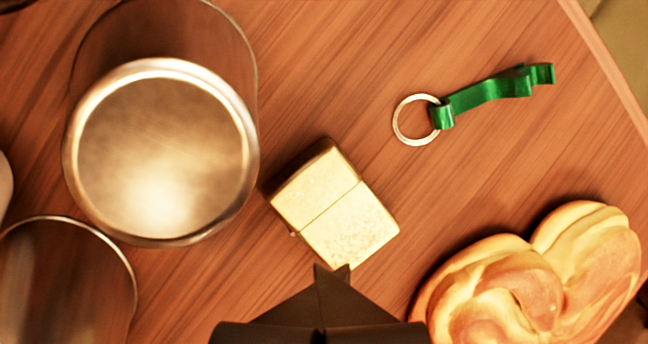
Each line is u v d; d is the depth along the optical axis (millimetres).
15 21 162
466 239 265
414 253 258
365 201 222
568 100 253
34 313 148
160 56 115
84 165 117
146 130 119
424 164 240
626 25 600
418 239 255
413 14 210
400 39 213
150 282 220
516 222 273
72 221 197
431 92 227
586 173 278
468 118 238
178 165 125
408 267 260
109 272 193
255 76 201
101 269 189
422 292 259
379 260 253
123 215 125
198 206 131
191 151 125
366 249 231
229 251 226
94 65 124
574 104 256
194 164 126
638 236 322
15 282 159
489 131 244
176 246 133
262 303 242
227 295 234
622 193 297
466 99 230
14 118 176
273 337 91
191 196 129
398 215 246
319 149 211
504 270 236
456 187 250
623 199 299
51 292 160
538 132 254
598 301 252
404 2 207
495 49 228
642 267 340
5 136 177
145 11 153
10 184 177
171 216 129
